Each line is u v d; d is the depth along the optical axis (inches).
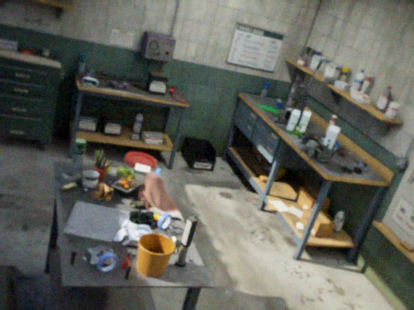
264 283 159.72
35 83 185.84
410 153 166.98
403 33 175.30
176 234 108.41
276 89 240.63
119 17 201.19
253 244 180.21
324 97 216.26
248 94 233.92
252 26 221.07
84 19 197.31
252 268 165.71
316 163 170.42
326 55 217.70
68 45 200.20
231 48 222.37
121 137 212.18
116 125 209.29
